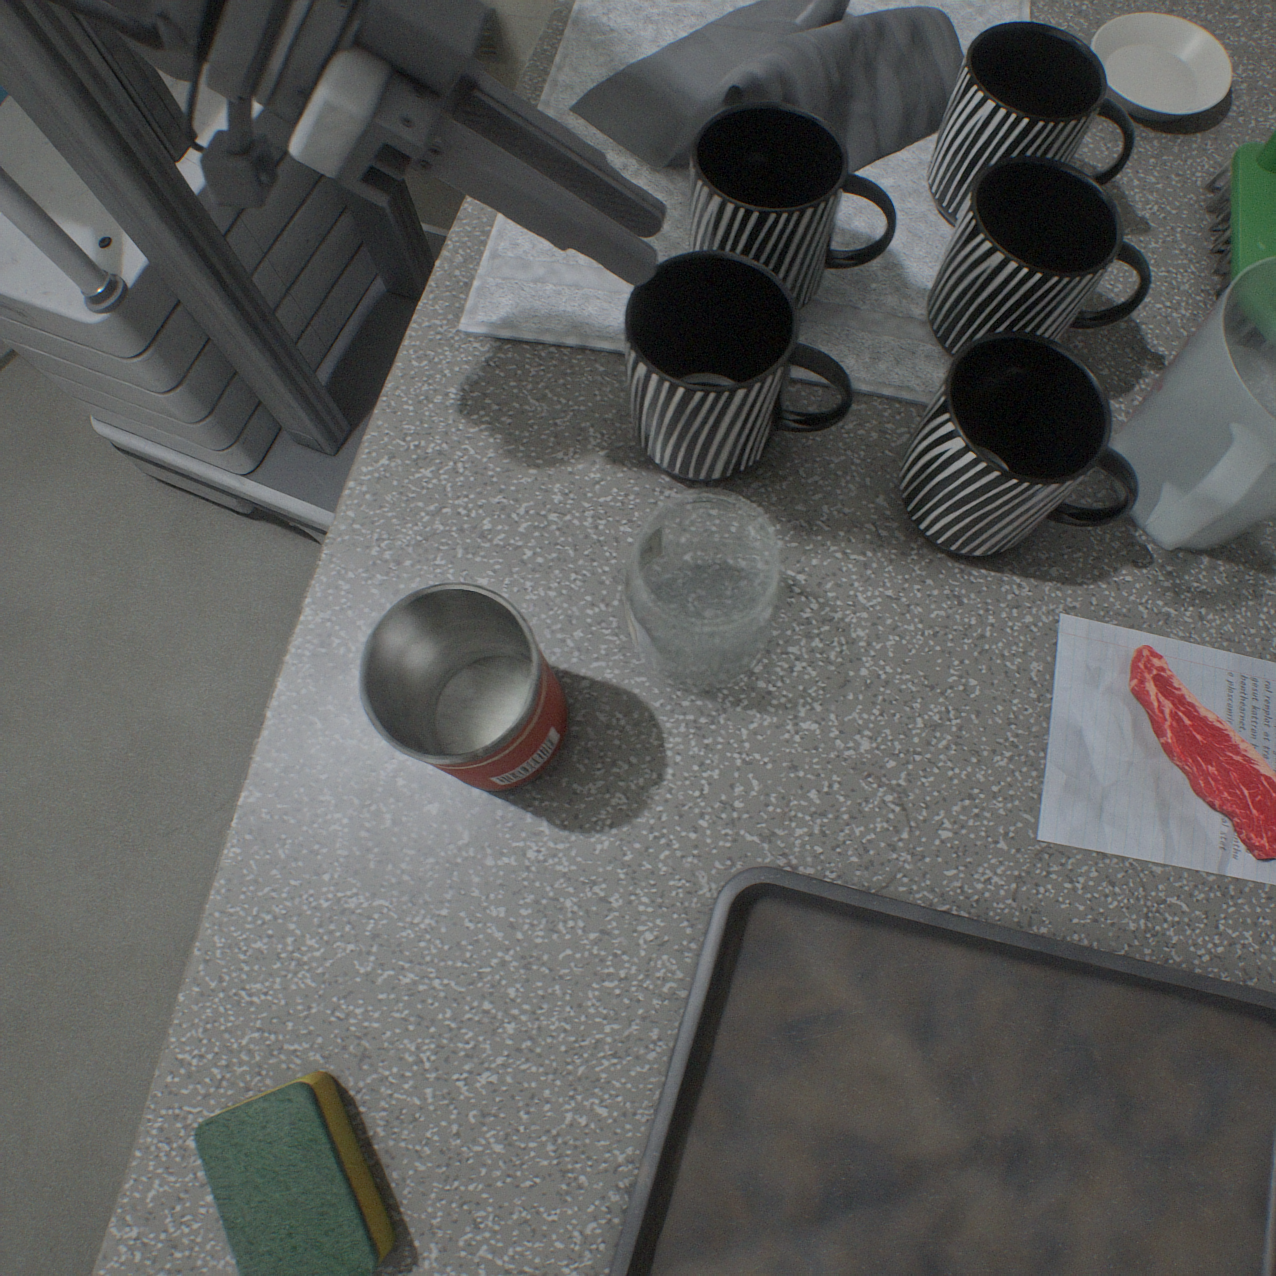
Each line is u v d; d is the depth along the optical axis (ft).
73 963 4.174
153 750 4.477
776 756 1.437
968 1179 1.239
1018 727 1.437
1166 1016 1.292
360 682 1.118
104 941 4.203
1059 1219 1.216
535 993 1.345
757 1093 1.288
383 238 3.884
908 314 1.650
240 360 3.363
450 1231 1.245
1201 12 1.905
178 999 1.351
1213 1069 1.266
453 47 0.833
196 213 2.617
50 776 4.451
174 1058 1.323
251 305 3.074
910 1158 1.251
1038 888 1.364
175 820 4.371
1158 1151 1.236
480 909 1.383
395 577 1.541
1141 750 1.416
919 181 1.745
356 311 4.332
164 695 4.560
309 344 4.085
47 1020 4.096
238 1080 1.313
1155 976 1.238
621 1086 1.302
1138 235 1.716
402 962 1.362
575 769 1.440
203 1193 1.264
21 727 4.532
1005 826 1.393
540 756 1.326
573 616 1.512
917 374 1.612
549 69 1.884
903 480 1.476
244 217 3.280
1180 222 1.726
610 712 1.465
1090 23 1.901
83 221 2.969
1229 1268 1.187
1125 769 1.409
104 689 4.579
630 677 1.480
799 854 1.393
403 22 0.804
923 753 1.431
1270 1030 1.277
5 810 4.404
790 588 1.515
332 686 1.490
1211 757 1.373
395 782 1.442
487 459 1.599
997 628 1.485
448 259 1.731
